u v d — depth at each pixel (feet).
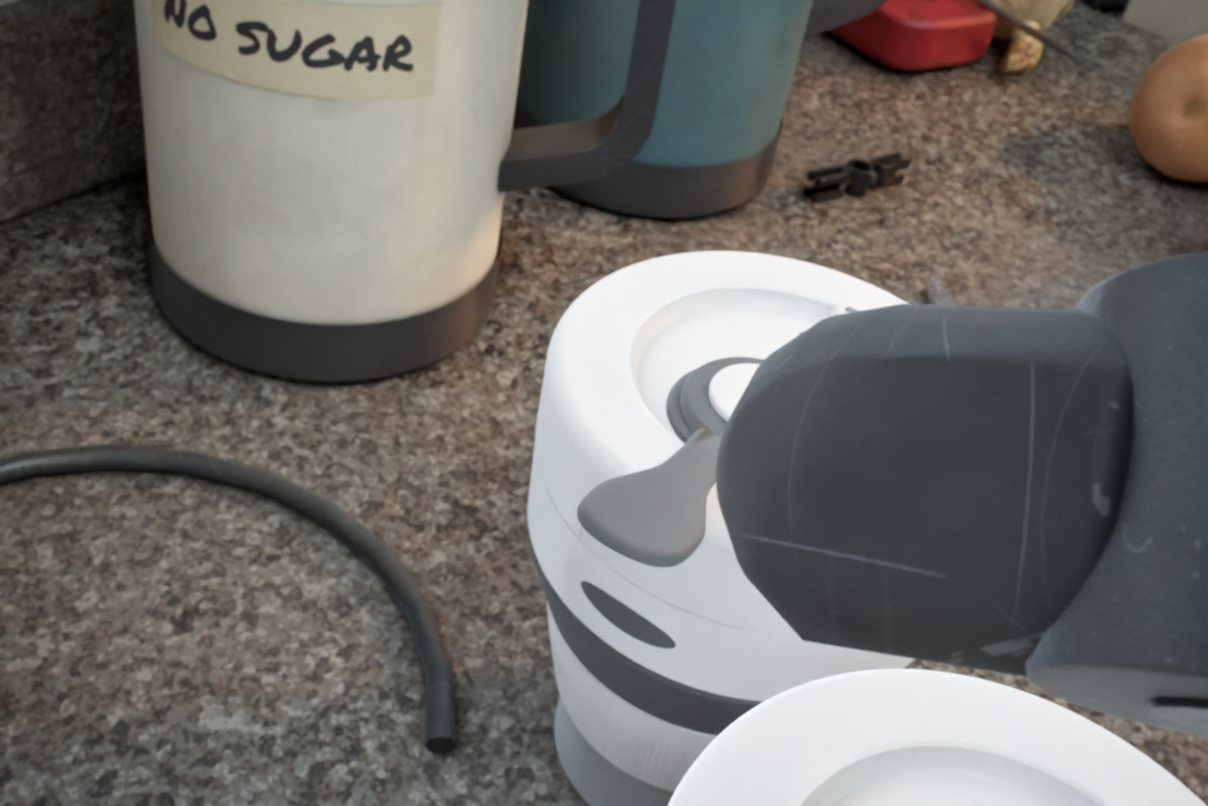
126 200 1.535
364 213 1.210
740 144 1.651
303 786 0.989
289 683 1.058
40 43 1.381
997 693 0.654
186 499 1.192
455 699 1.071
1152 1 2.581
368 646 1.098
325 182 1.180
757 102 1.623
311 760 1.007
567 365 0.802
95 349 1.327
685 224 1.692
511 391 1.381
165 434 1.251
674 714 0.841
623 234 1.650
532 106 1.665
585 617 0.820
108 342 1.339
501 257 1.568
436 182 1.228
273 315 1.277
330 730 1.030
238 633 1.087
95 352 1.324
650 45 1.215
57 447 1.215
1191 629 0.234
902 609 0.275
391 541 1.192
